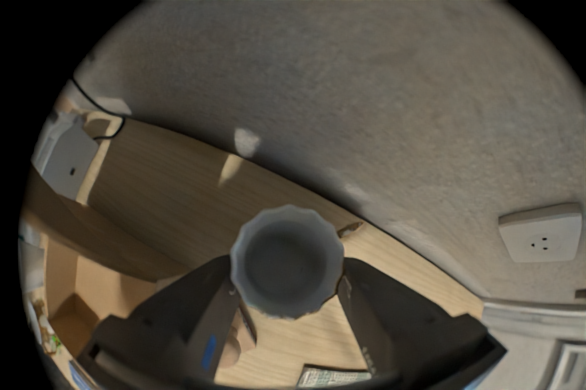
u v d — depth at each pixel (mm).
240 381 134
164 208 122
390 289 78
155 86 64
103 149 76
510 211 82
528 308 188
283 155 152
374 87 62
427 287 221
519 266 128
